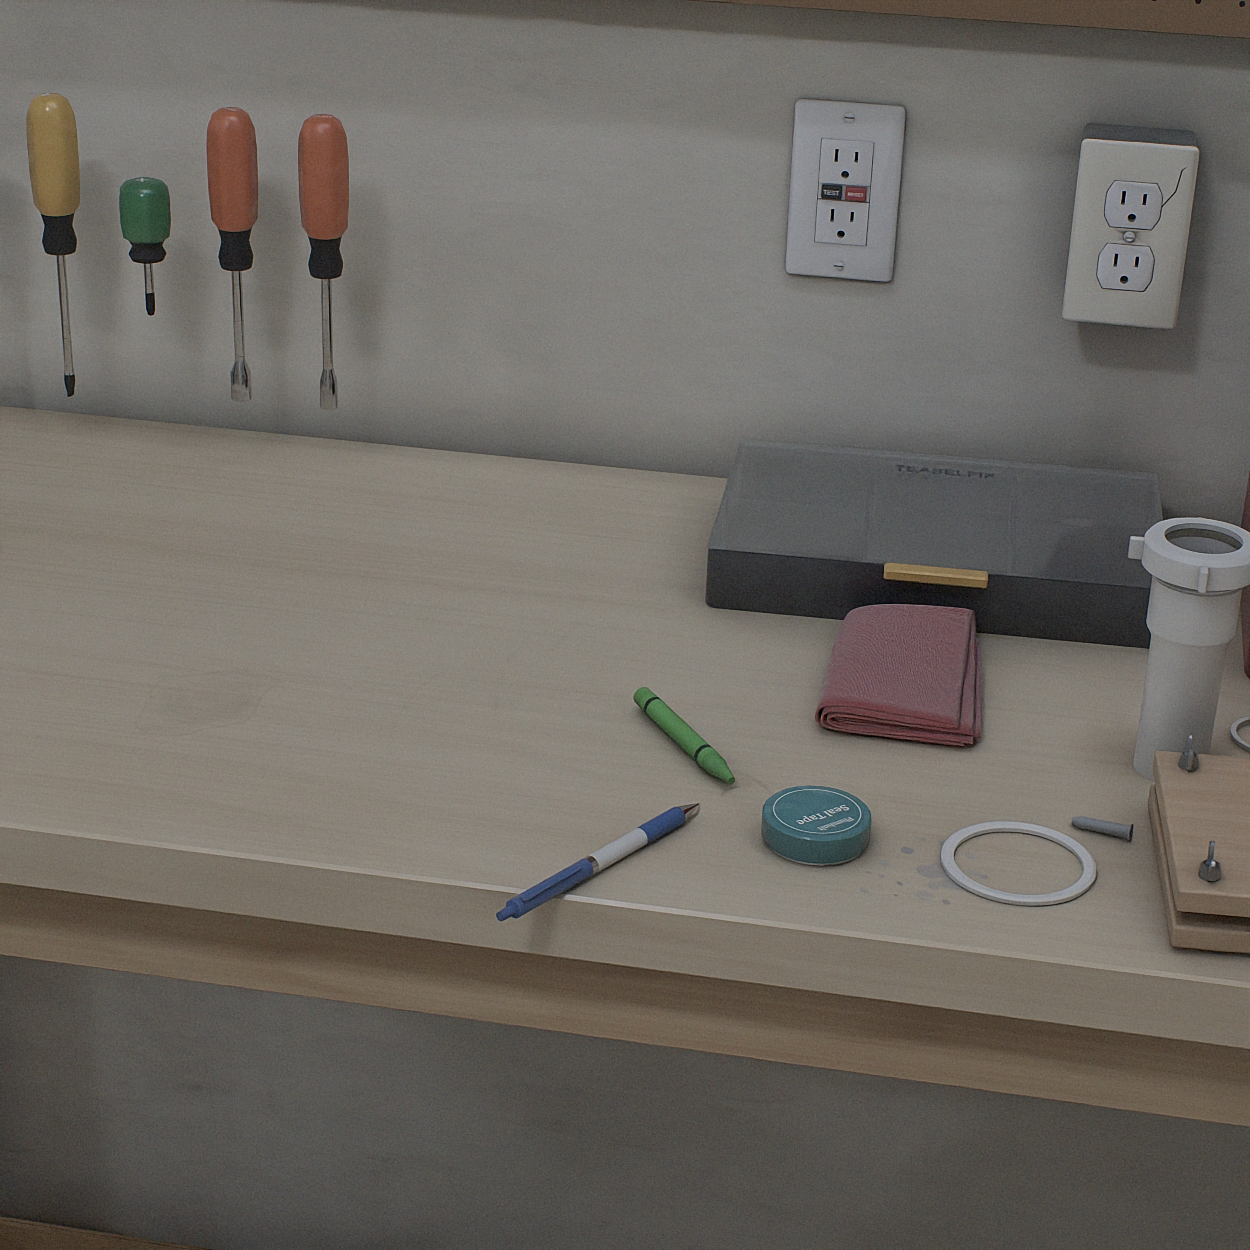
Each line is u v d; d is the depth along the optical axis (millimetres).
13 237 1657
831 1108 1834
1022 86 1484
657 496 1582
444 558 1480
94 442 1638
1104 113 1482
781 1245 1898
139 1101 1961
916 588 1400
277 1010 1895
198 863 1163
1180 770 1190
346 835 1175
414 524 1527
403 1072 1897
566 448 1645
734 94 1520
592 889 1137
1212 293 1516
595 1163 1899
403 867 1150
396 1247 1975
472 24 1533
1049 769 1259
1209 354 1533
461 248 1598
